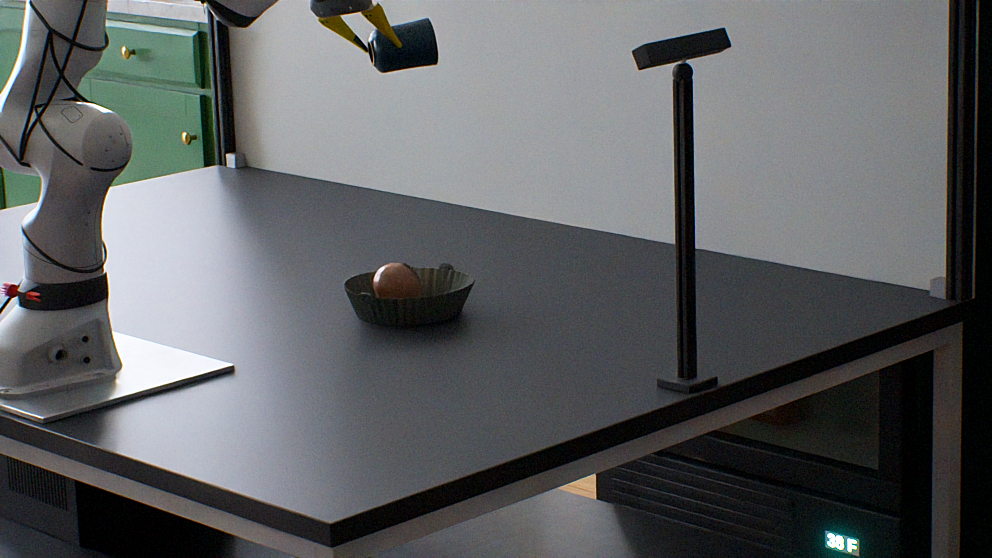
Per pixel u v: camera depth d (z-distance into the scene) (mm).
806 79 3840
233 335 3633
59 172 3299
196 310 3785
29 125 3323
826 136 3834
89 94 6175
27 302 3365
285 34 4729
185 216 4454
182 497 3029
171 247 4213
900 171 3745
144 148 6070
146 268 4068
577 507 4265
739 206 3990
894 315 3617
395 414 3217
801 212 3900
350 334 3616
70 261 3358
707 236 4053
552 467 3070
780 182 3919
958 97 3606
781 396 3406
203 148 5888
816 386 3461
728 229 4017
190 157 5929
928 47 3663
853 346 3494
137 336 3646
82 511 4145
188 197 4618
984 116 4033
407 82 4506
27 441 3241
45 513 4210
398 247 4155
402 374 3400
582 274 3926
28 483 4230
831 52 3794
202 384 3385
